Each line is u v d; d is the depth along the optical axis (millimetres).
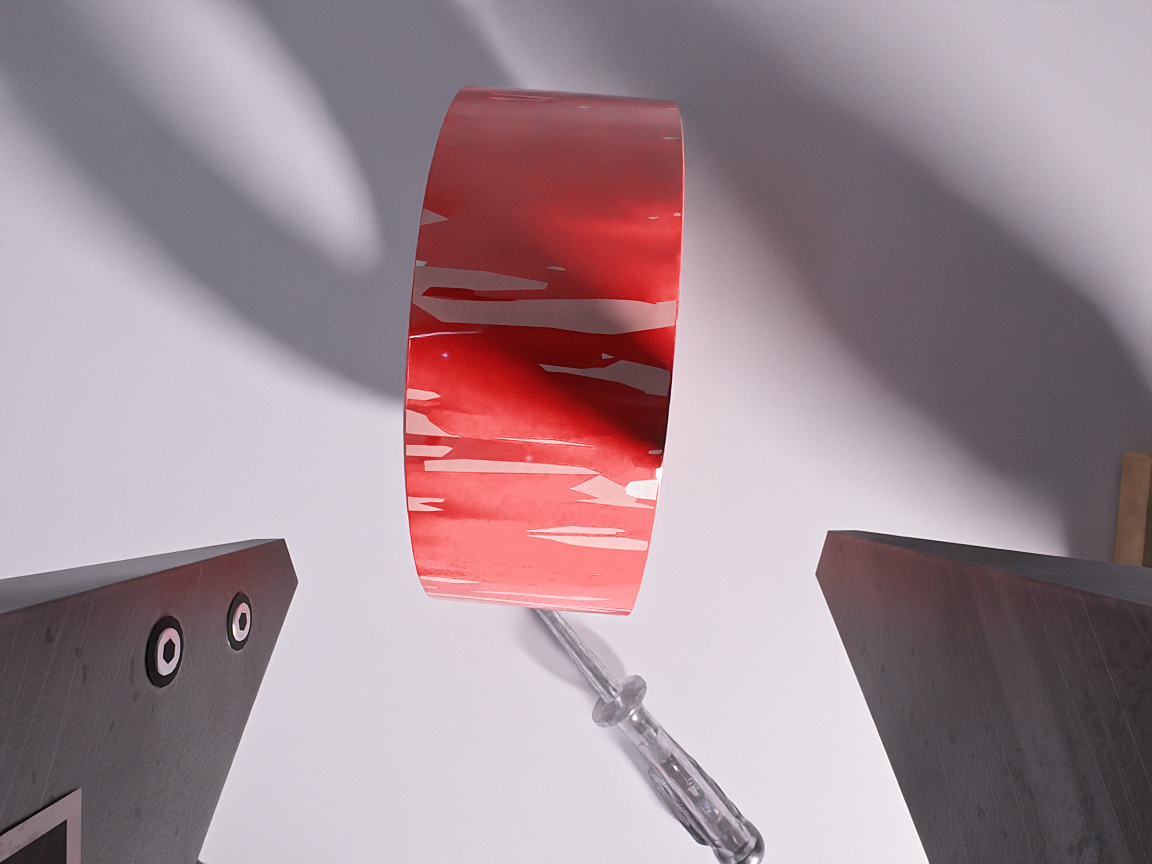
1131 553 256
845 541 118
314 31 253
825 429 264
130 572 85
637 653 275
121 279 264
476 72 254
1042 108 250
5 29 255
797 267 258
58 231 263
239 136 258
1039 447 263
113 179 260
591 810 282
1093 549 267
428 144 257
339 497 271
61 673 67
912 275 258
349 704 280
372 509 271
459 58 253
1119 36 247
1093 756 62
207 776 95
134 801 78
